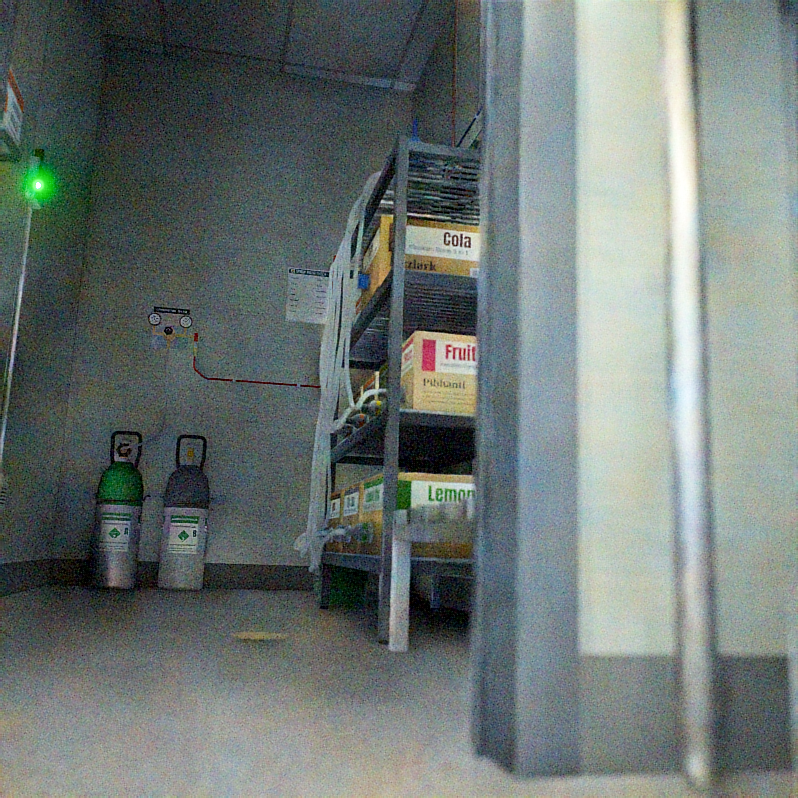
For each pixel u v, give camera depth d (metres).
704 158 1.001
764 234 1.001
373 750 0.925
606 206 0.961
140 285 4.206
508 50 1.019
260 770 0.827
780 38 1.055
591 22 0.999
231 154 4.426
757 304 0.983
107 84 4.343
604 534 0.892
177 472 3.906
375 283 2.334
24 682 1.277
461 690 1.342
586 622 0.870
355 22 4.117
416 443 2.701
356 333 2.639
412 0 3.938
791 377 0.976
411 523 1.740
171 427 4.122
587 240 0.946
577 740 0.844
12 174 2.740
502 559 0.910
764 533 0.934
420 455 3.042
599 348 0.928
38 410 3.396
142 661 1.540
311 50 4.363
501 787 0.797
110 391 4.088
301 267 4.405
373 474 4.303
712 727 0.796
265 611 2.778
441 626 2.453
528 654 0.848
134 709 1.103
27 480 3.290
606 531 0.893
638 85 0.998
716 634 0.818
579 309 0.931
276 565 4.120
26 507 3.307
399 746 0.948
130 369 4.126
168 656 1.619
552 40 0.978
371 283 2.402
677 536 0.838
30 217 2.947
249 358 4.264
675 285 0.880
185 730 0.991
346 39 4.258
